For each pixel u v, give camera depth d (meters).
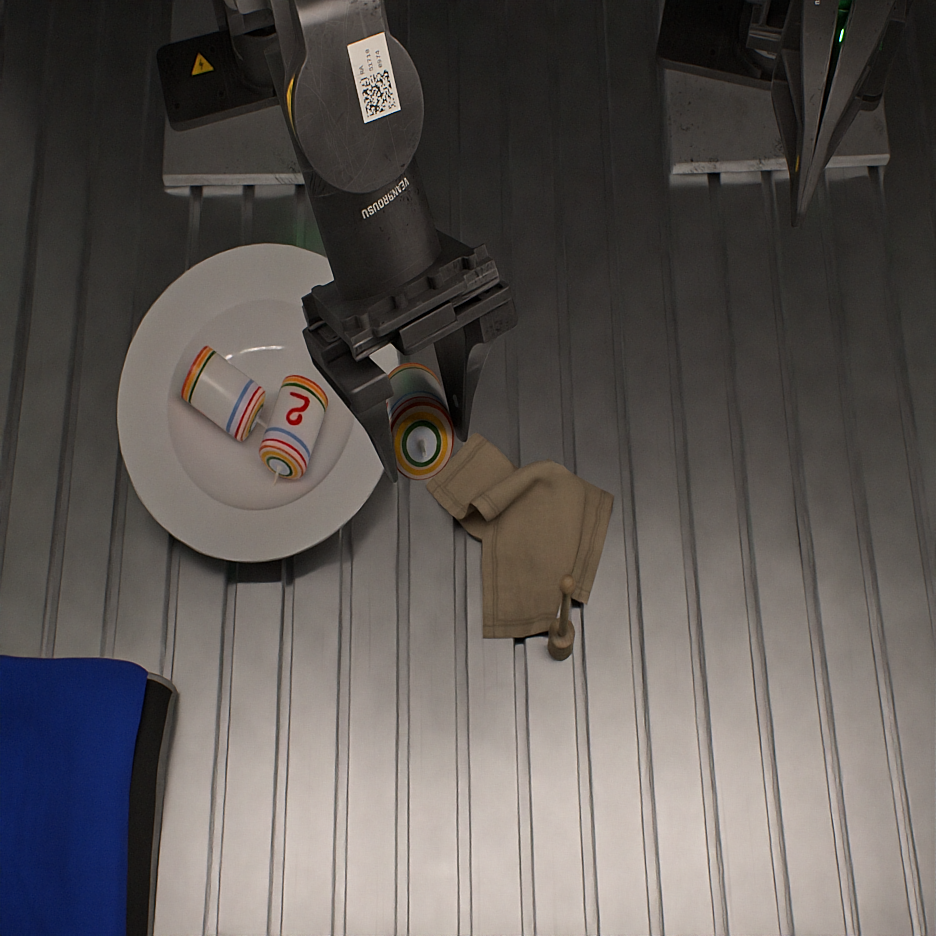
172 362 1.104
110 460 1.111
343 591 1.082
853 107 0.771
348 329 0.659
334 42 0.572
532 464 1.059
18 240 1.184
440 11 1.264
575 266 1.168
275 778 1.021
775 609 1.060
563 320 1.164
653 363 1.135
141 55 1.250
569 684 1.041
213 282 1.124
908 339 1.139
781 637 1.052
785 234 1.176
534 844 1.000
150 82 1.254
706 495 1.093
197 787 1.018
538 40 1.251
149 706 1.002
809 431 1.112
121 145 1.216
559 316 1.166
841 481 1.096
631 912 0.983
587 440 1.111
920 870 0.992
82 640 1.059
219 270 1.126
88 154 1.214
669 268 1.180
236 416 1.076
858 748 1.022
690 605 1.074
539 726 1.030
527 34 1.253
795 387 1.125
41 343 1.149
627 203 1.189
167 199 1.197
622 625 1.056
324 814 1.009
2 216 1.192
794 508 1.088
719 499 1.092
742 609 1.060
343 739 1.041
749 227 1.179
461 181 1.200
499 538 1.066
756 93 1.212
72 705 0.989
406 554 1.092
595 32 1.253
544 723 1.031
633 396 1.125
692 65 1.211
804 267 1.164
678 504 1.091
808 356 1.135
